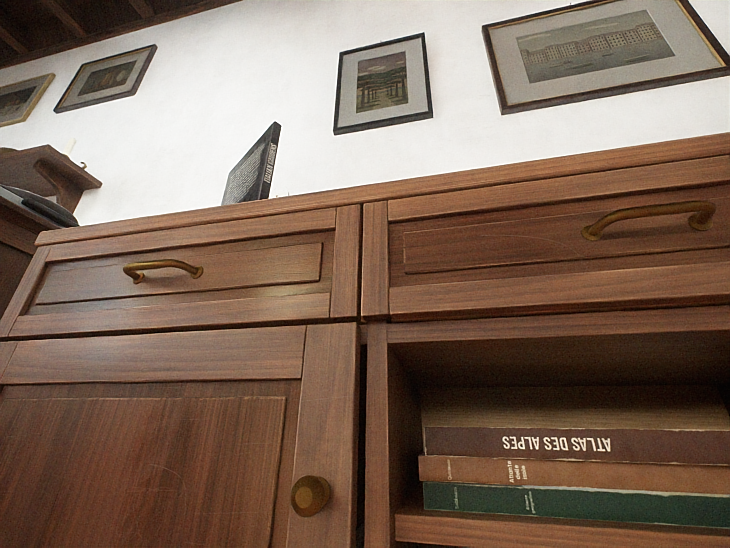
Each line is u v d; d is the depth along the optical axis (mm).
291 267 395
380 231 385
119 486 329
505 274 336
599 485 310
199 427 336
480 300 324
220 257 427
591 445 319
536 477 322
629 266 312
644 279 298
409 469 428
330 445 298
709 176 325
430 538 290
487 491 317
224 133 1240
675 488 297
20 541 328
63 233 520
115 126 1442
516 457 331
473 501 316
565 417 608
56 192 1202
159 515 309
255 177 679
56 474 350
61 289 469
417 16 1281
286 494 295
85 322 428
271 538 284
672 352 366
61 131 1533
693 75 856
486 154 922
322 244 401
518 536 277
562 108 931
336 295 362
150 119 1402
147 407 359
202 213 468
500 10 1181
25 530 331
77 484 340
